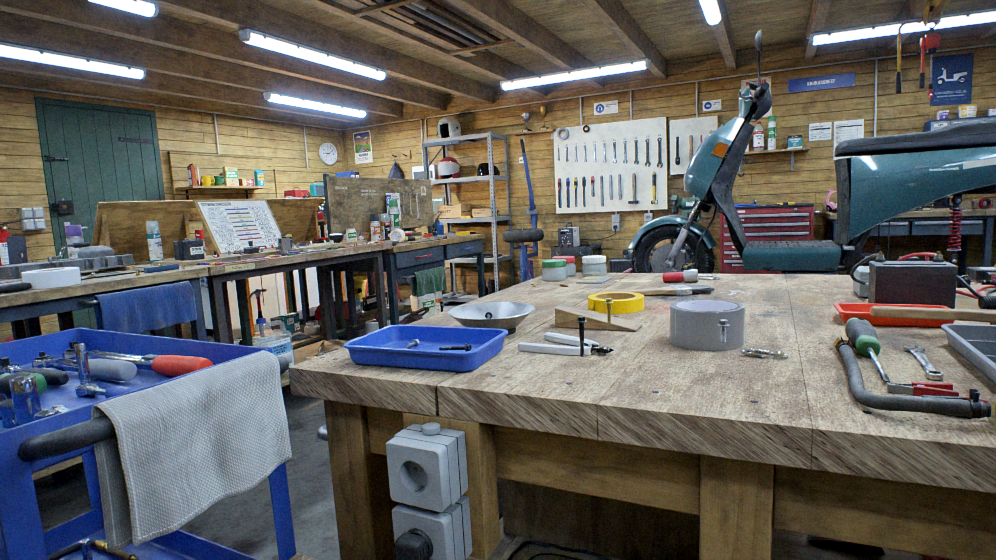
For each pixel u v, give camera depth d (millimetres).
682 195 5141
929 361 634
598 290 1304
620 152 5293
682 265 2831
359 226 3686
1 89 3713
